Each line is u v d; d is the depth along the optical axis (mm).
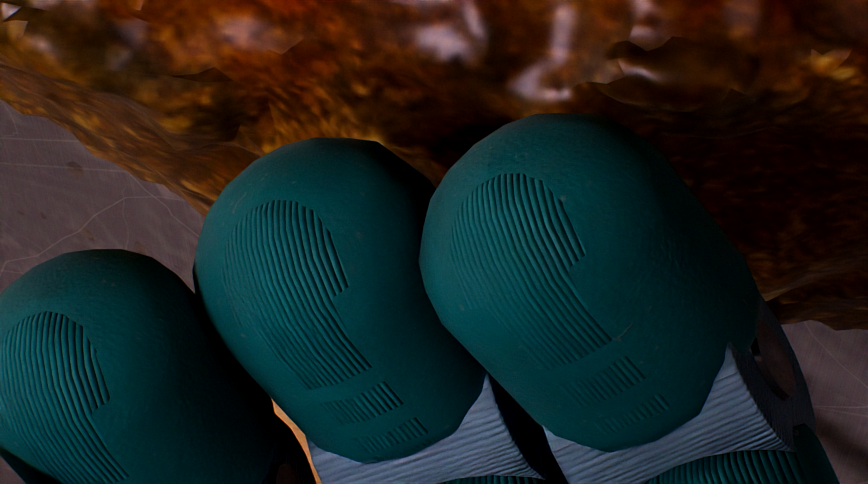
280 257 137
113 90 164
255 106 166
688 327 133
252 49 161
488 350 134
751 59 148
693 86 147
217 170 182
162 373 138
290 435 156
